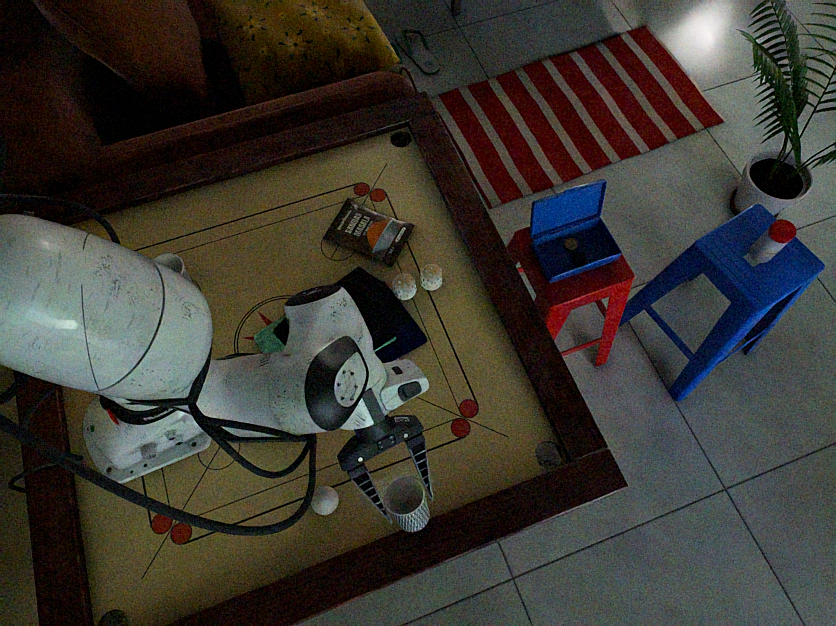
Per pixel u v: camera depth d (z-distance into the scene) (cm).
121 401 67.7
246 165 120.5
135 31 127.6
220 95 158.8
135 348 42.7
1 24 117.5
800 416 166.6
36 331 37.7
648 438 164.0
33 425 98.4
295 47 146.3
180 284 47.0
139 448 93.3
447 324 108.0
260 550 92.2
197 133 130.7
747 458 161.8
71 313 38.6
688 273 143.0
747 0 236.0
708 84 217.8
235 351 105.8
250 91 144.9
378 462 97.8
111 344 41.2
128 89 160.2
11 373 121.1
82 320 39.2
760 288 132.4
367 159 123.5
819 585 148.9
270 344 103.1
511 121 210.1
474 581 149.0
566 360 173.4
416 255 114.0
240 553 92.0
